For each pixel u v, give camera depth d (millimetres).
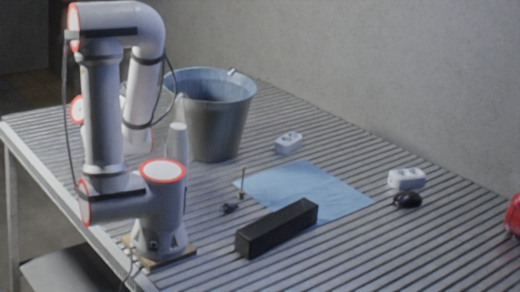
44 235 3134
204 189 1940
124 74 4276
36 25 5310
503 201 1925
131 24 1529
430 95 2272
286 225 1676
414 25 2306
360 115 2563
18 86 5018
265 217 1691
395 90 2404
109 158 1511
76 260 2599
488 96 2078
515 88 1994
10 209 2452
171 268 1563
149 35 1559
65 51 1593
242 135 2319
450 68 2193
